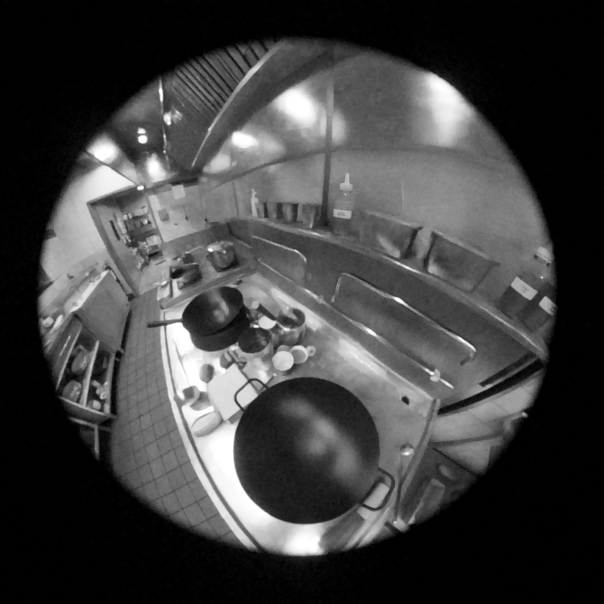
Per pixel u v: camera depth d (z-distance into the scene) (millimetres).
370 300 491
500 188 106
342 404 366
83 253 982
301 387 405
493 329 188
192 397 371
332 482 203
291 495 175
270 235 795
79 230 808
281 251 784
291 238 670
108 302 1086
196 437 311
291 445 310
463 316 254
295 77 229
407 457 253
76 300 635
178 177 1696
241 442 262
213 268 1117
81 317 617
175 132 734
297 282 803
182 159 1311
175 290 869
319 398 395
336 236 445
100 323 838
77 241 835
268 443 298
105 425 457
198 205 2245
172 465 481
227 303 789
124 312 1452
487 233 173
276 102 349
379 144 260
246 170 758
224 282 1032
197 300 730
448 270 231
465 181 163
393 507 130
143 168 1116
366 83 153
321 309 745
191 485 411
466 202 185
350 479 196
